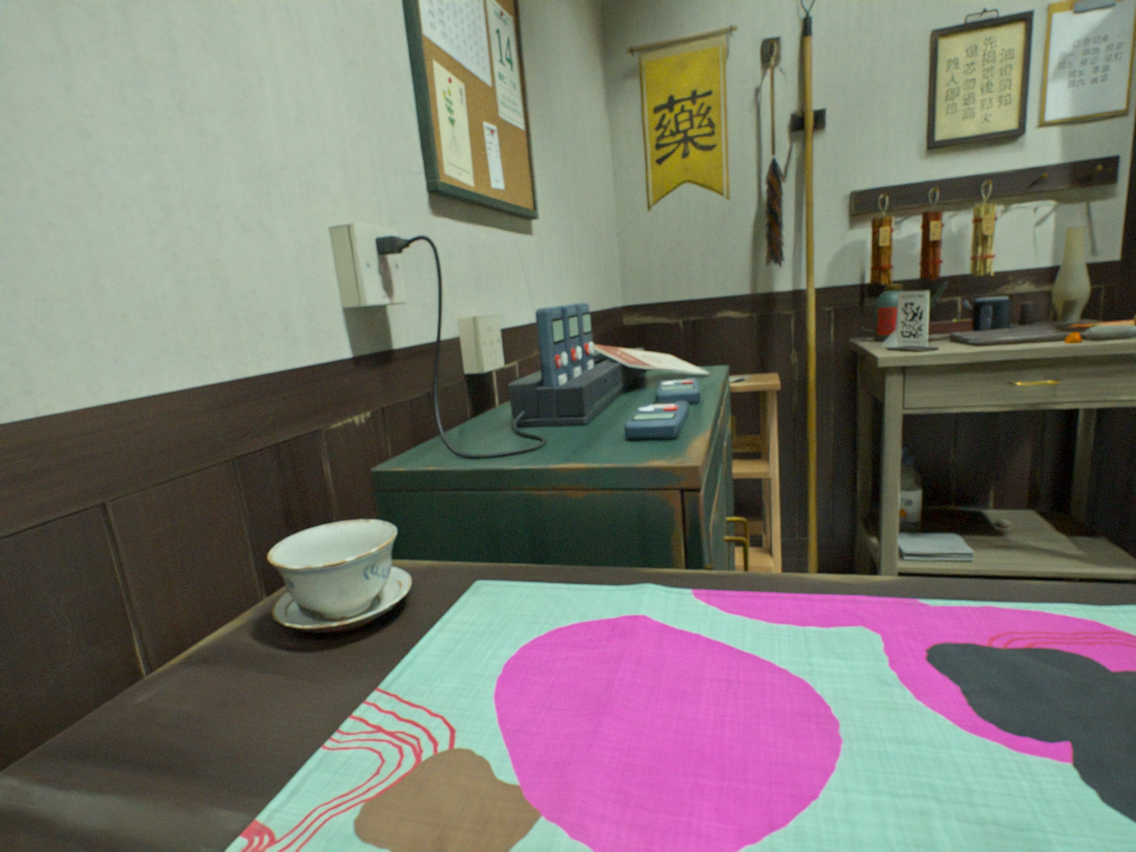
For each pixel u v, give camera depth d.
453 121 0.939
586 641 0.428
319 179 0.664
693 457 0.598
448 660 0.422
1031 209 1.786
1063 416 1.886
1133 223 1.727
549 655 0.416
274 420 0.595
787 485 2.164
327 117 0.679
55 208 0.412
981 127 1.764
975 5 1.712
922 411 1.555
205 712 0.393
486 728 0.349
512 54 1.181
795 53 1.855
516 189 1.187
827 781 0.290
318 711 0.382
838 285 1.971
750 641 0.409
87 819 0.313
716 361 2.131
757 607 0.451
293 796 0.313
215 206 0.535
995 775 0.284
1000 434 1.944
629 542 0.613
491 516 0.650
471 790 0.306
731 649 0.402
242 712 0.389
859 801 0.278
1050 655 0.365
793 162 1.924
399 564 0.596
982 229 1.770
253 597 0.566
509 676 0.397
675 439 0.676
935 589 0.455
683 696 0.361
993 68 1.725
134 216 0.464
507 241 1.170
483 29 1.054
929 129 1.793
